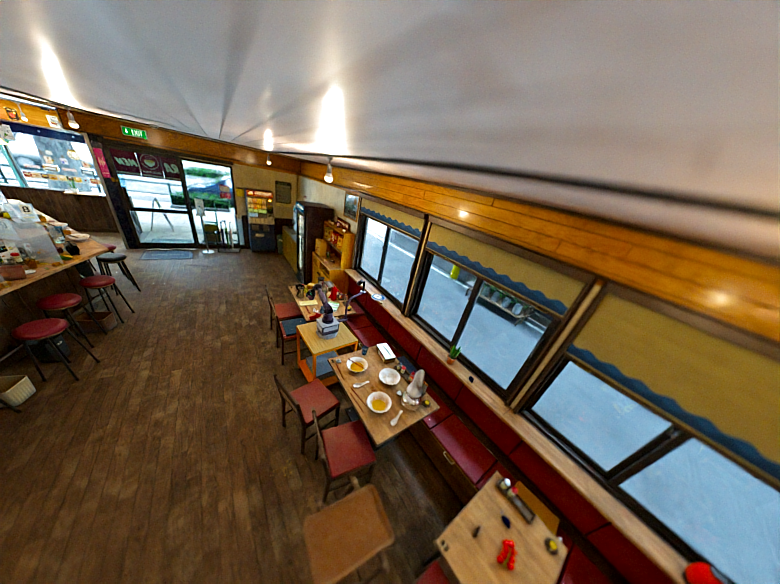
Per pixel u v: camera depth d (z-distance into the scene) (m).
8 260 1.976
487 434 2.049
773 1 0.097
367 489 1.266
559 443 1.616
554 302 1.484
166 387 2.232
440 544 1.162
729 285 0.908
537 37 0.162
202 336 2.959
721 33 0.119
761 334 0.857
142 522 1.386
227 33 0.256
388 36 0.205
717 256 0.924
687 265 1.000
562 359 1.530
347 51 0.246
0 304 1.930
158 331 2.846
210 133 2.188
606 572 1.368
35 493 1.358
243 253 5.705
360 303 3.826
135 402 2.027
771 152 0.210
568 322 1.445
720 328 0.909
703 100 0.173
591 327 1.335
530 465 1.741
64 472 1.485
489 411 1.997
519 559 1.165
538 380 1.632
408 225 2.559
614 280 1.223
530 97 0.249
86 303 2.782
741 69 0.136
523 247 1.606
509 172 0.691
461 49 0.199
